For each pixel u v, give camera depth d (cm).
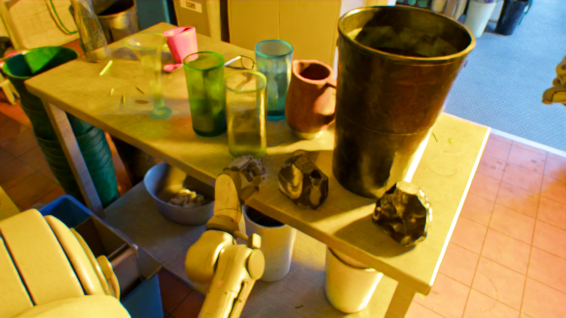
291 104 99.4
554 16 423.8
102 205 178.6
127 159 190.6
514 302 164.9
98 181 169.1
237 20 269.3
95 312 18.6
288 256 139.7
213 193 175.3
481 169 228.8
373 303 140.8
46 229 21.3
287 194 87.0
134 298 121.8
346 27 79.0
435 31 80.4
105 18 144.7
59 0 318.1
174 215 160.4
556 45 366.0
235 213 76.1
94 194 156.8
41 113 140.6
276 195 88.7
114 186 180.5
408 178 87.1
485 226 196.0
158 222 165.7
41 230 21.2
